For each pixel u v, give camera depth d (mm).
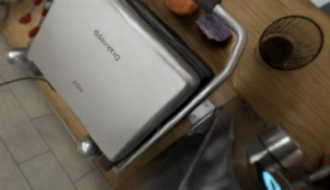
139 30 262
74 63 315
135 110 279
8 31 579
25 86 524
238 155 103
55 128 500
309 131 303
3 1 551
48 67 342
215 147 126
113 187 487
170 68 249
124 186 331
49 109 528
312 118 299
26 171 386
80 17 298
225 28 317
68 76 325
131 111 282
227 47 336
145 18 324
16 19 556
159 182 153
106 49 286
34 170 398
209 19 328
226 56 338
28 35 503
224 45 337
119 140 298
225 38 319
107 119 302
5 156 379
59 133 498
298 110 305
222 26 318
